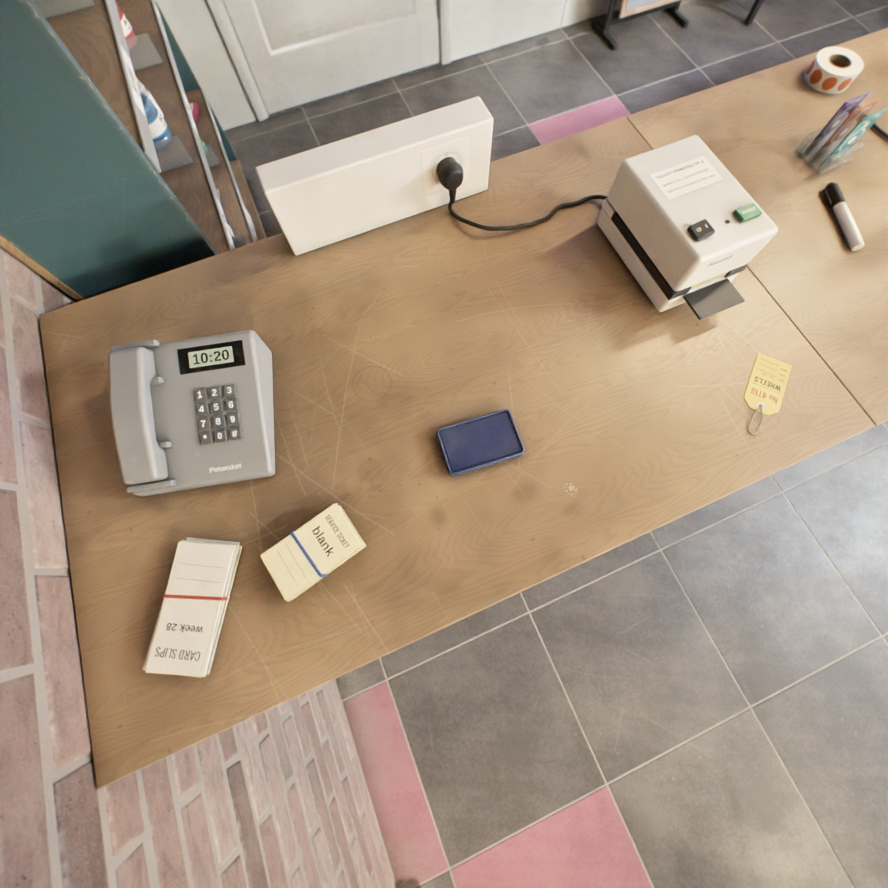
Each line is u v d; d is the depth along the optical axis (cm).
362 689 134.9
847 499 151.4
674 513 57.9
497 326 68.0
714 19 239.5
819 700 131.6
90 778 49.2
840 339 66.1
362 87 226.5
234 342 59.7
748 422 62.0
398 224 75.1
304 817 89.0
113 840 49.0
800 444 60.7
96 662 53.3
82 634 54.3
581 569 145.3
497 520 58.0
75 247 72.7
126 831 50.8
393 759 128.6
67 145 60.0
